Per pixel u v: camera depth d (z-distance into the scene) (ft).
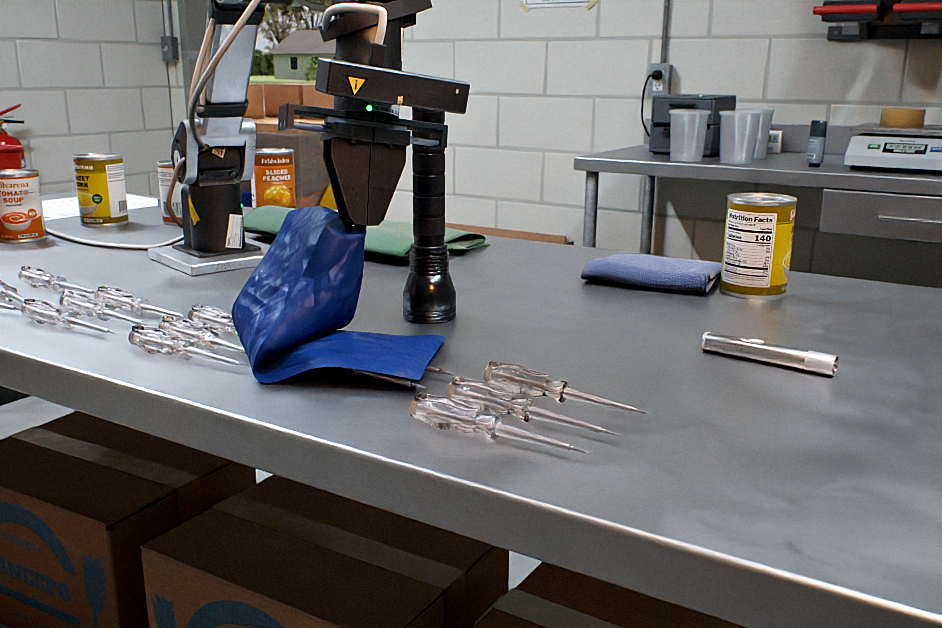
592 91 10.558
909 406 2.270
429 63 11.670
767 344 2.581
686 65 9.901
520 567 6.711
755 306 3.226
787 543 1.606
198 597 3.703
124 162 13.864
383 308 3.162
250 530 3.981
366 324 2.963
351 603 3.440
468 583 3.724
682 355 2.664
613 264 3.497
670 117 8.906
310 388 2.367
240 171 3.853
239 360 2.589
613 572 1.689
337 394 2.324
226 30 3.340
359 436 2.060
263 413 2.193
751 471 1.895
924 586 1.475
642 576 1.656
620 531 1.662
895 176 7.296
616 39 10.264
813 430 2.114
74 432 5.033
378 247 3.891
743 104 9.675
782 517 1.700
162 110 14.323
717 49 9.685
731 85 9.693
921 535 1.638
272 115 23.104
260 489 4.368
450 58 11.485
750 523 1.677
